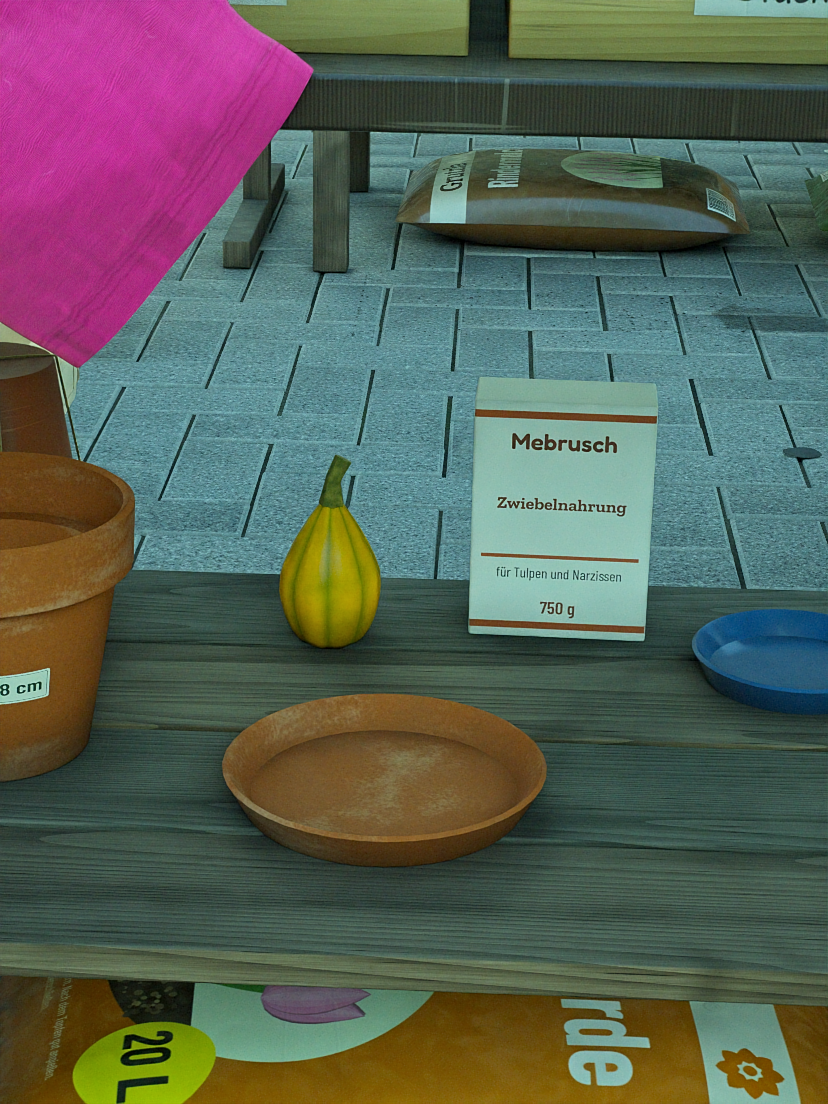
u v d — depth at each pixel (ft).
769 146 15.244
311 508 8.673
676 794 4.602
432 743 4.747
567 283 11.841
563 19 3.171
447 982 4.028
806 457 9.298
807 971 3.993
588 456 5.152
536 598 5.288
